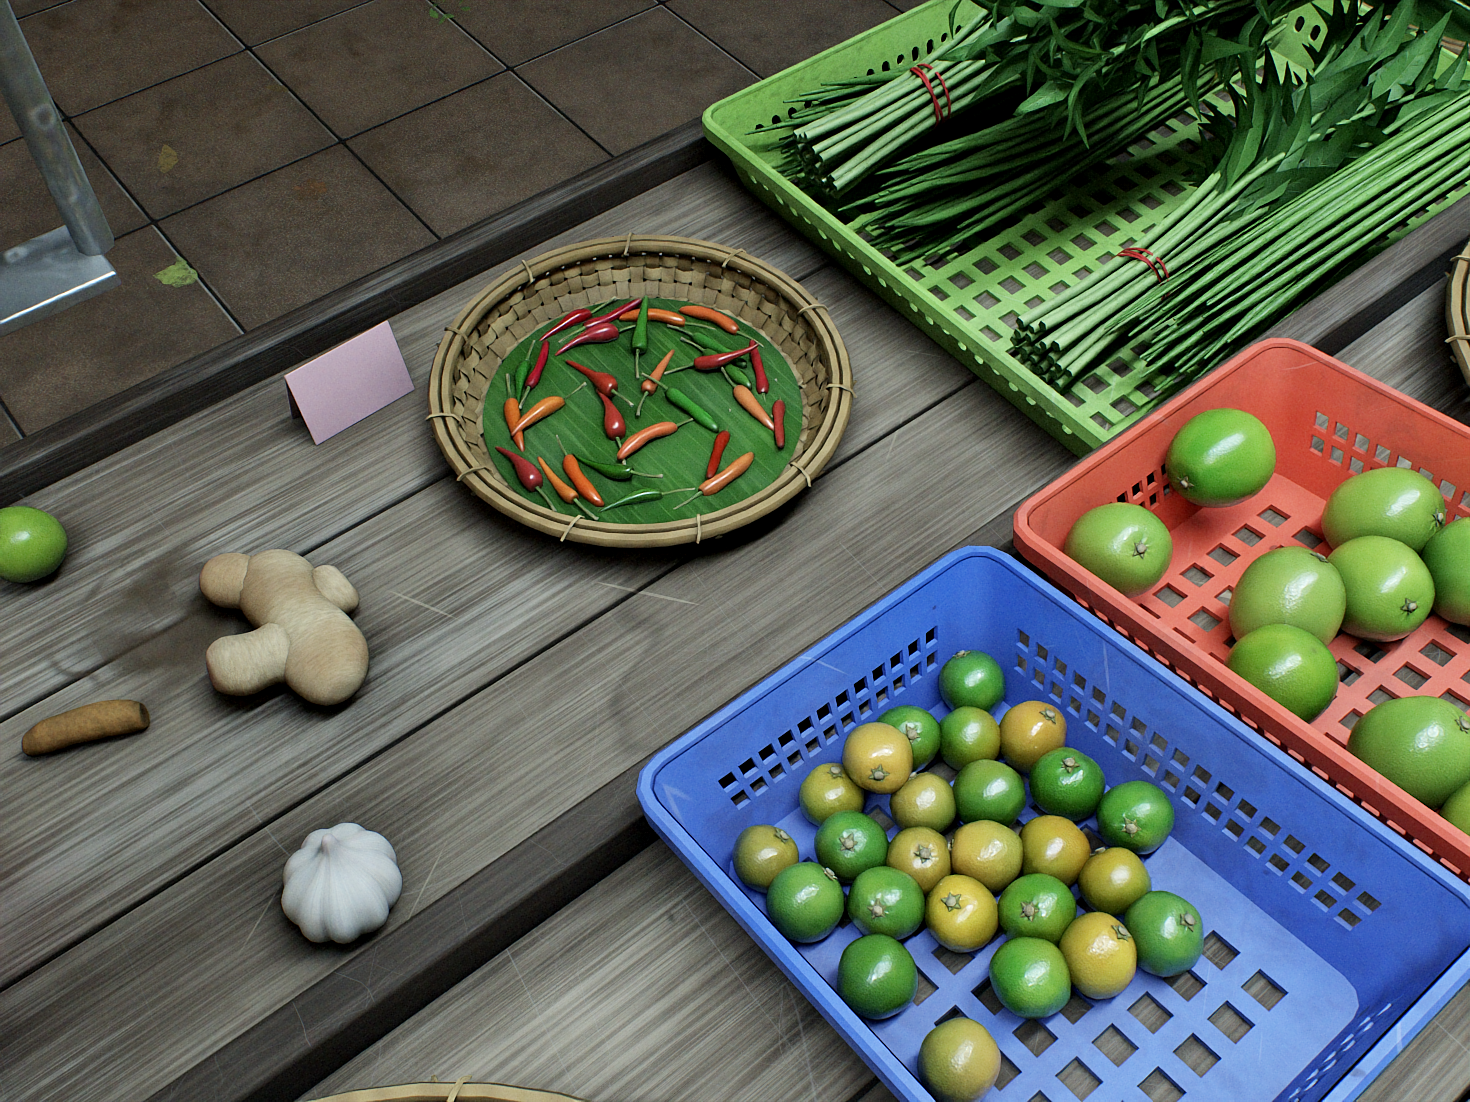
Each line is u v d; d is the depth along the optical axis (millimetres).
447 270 903
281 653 701
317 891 619
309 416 817
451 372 820
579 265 892
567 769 703
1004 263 928
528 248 938
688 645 748
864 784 562
